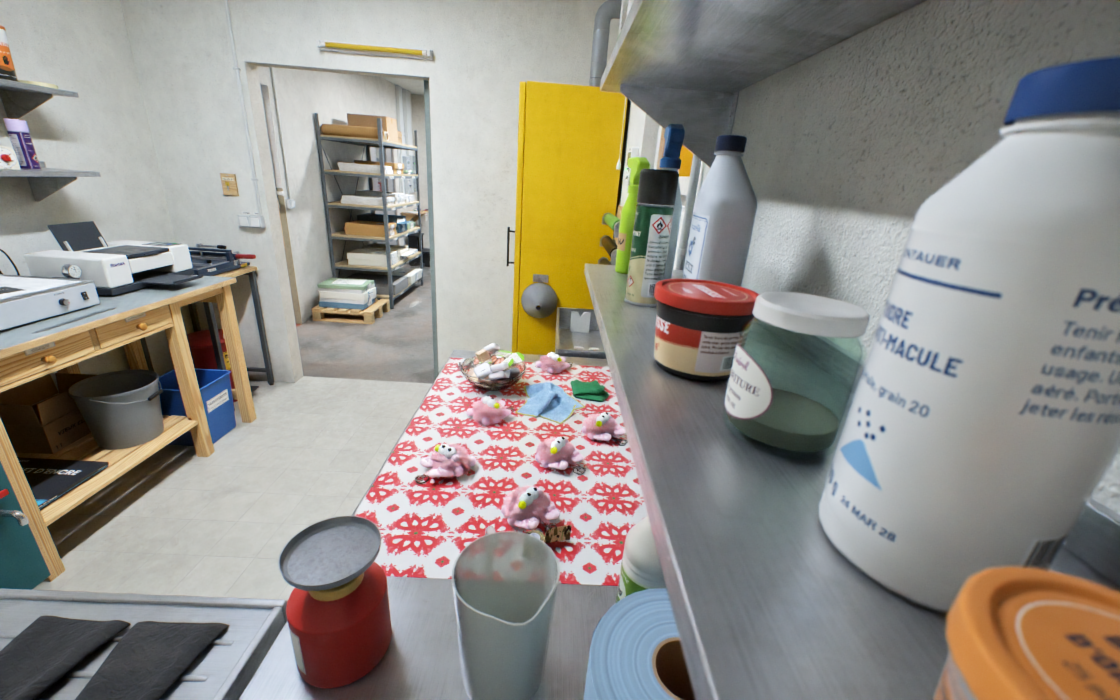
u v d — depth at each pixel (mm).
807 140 574
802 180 580
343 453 2603
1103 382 162
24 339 1578
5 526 1507
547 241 2308
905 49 417
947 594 203
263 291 3125
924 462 196
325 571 570
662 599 519
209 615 689
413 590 755
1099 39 265
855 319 291
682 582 216
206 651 639
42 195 2165
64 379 2264
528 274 2367
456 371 1586
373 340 4299
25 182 2132
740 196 510
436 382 1493
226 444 2603
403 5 2552
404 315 5086
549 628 709
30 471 1907
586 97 2078
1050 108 165
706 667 178
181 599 703
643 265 674
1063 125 162
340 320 4720
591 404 1426
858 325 293
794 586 218
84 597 695
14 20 2052
